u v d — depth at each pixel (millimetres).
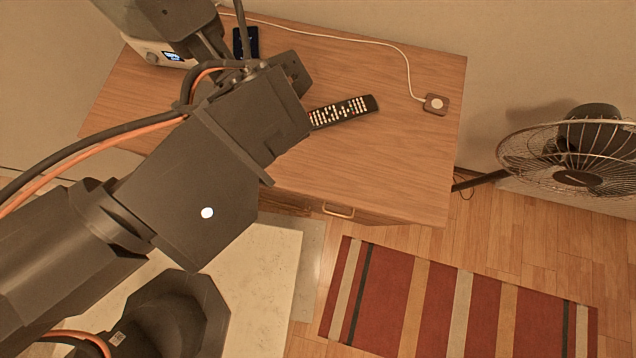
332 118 540
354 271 1280
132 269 114
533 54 575
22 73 514
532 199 1372
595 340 1196
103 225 94
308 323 1226
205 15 177
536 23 505
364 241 1320
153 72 596
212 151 117
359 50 608
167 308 380
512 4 482
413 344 1196
